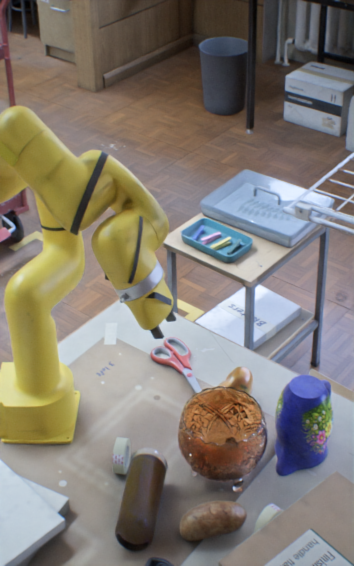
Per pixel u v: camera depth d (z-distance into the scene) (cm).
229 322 278.3
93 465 150.1
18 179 136.0
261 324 276.9
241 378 156.9
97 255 128.2
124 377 168.6
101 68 488.5
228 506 134.6
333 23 481.3
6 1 309.3
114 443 154.3
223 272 244.4
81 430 157.1
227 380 158.1
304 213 214.2
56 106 477.1
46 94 491.1
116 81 501.1
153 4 508.9
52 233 150.2
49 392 152.9
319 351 292.2
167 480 146.9
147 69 517.9
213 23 532.3
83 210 126.6
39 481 147.5
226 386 156.9
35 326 145.2
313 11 484.9
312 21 487.8
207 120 457.1
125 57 503.6
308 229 257.1
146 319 131.2
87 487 146.1
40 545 133.1
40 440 154.5
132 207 129.6
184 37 539.9
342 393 225.1
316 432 144.3
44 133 128.5
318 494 129.8
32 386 151.5
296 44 503.8
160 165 416.9
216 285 334.5
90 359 173.3
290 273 339.8
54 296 146.6
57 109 473.7
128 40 501.2
